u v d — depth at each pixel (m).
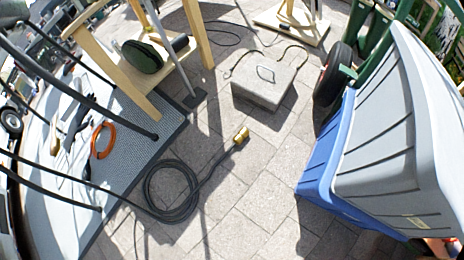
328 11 0.890
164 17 1.106
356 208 0.197
